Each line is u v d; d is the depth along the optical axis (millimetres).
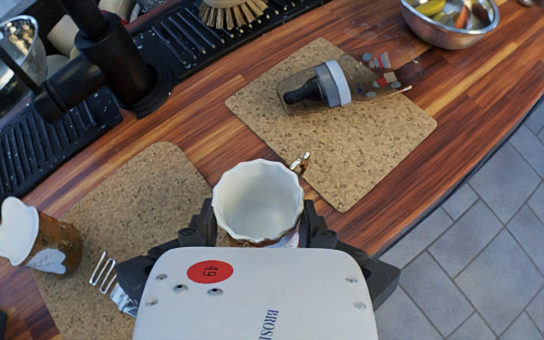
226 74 386
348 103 328
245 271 157
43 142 384
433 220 1191
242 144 347
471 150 315
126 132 372
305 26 403
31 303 305
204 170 341
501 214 1156
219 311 130
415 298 1092
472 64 356
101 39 289
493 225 1145
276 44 396
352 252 197
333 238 204
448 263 1121
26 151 381
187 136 359
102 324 286
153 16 448
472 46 366
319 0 412
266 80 371
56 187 357
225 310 130
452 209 1195
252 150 343
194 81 388
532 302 998
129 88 356
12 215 267
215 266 160
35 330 292
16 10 632
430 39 346
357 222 303
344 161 323
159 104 376
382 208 305
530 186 1177
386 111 339
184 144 356
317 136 337
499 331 984
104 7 706
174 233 314
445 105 338
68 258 299
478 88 342
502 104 330
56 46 688
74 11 257
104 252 310
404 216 299
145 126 372
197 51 404
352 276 157
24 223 262
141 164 348
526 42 363
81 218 332
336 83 308
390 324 1069
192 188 330
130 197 335
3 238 259
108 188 342
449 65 358
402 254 1160
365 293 147
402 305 1089
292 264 164
